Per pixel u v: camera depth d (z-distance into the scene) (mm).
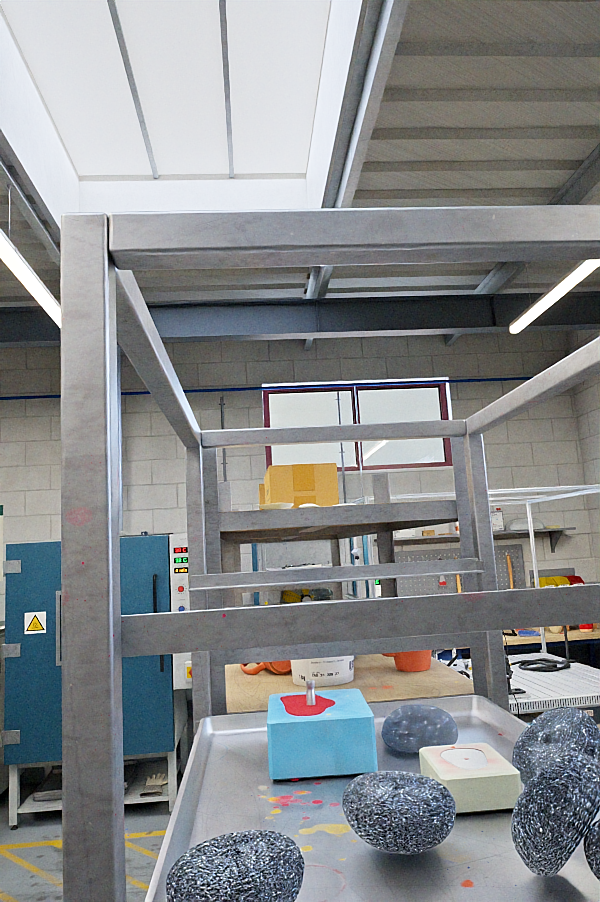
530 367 5645
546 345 5688
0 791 4349
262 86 3308
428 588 5257
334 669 1116
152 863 3456
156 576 4192
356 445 5517
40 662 4077
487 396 5574
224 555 1664
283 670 1241
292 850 460
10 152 2825
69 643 310
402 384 5480
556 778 455
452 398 5547
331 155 2987
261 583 943
